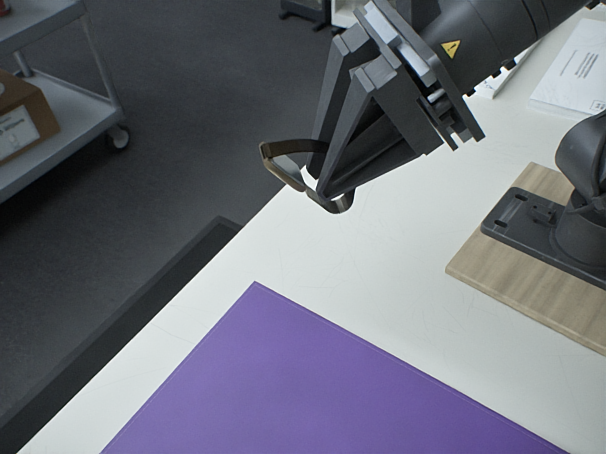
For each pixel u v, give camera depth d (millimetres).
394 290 561
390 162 375
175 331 538
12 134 1713
